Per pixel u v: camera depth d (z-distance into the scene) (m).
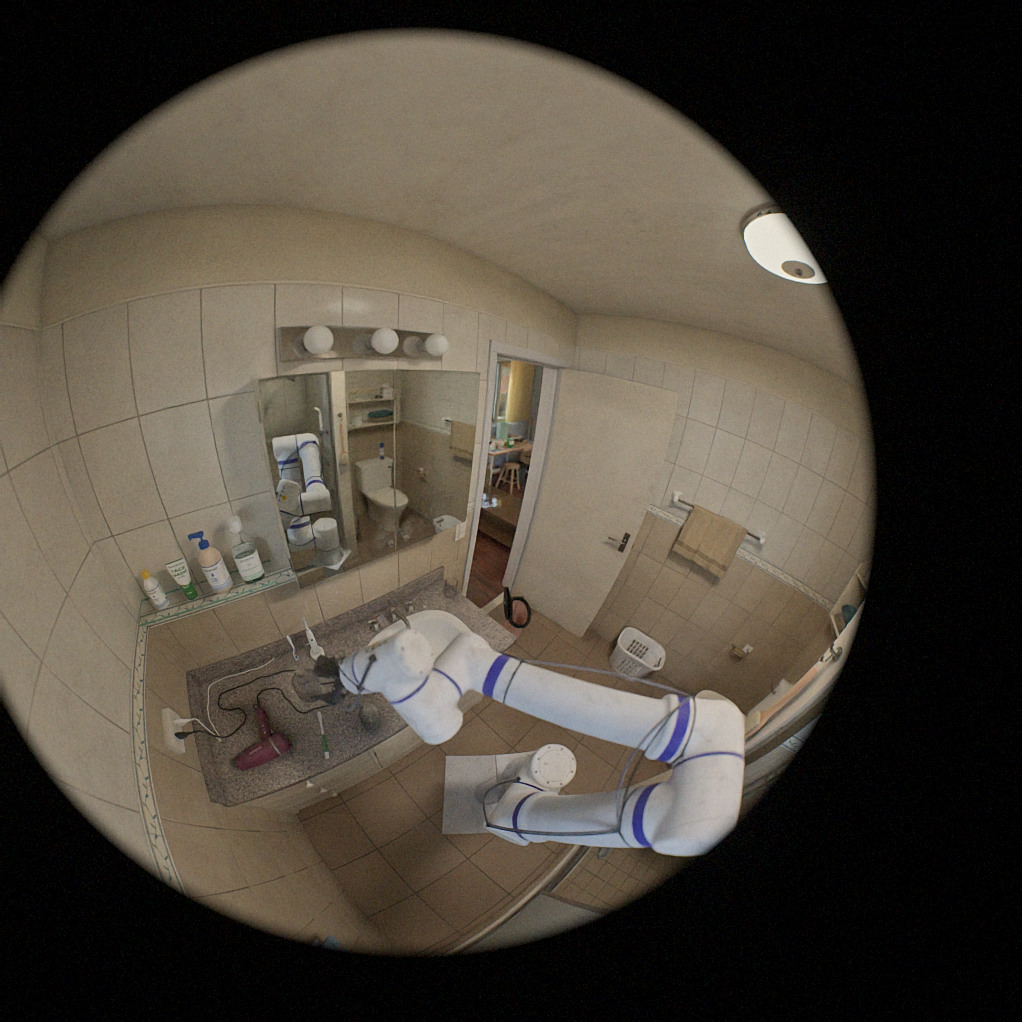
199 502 0.644
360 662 0.466
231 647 0.849
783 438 0.595
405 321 0.827
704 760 0.131
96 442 0.396
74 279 0.193
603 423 1.437
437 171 0.363
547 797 0.378
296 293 0.596
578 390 1.500
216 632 0.791
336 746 0.675
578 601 1.862
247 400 0.640
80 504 0.395
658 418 1.156
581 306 1.299
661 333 1.075
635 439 1.302
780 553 0.658
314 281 0.607
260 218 0.435
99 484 0.428
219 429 0.619
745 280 0.287
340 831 0.709
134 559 0.543
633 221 0.360
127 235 0.238
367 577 1.166
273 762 0.574
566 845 0.532
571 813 0.261
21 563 0.149
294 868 0.336
